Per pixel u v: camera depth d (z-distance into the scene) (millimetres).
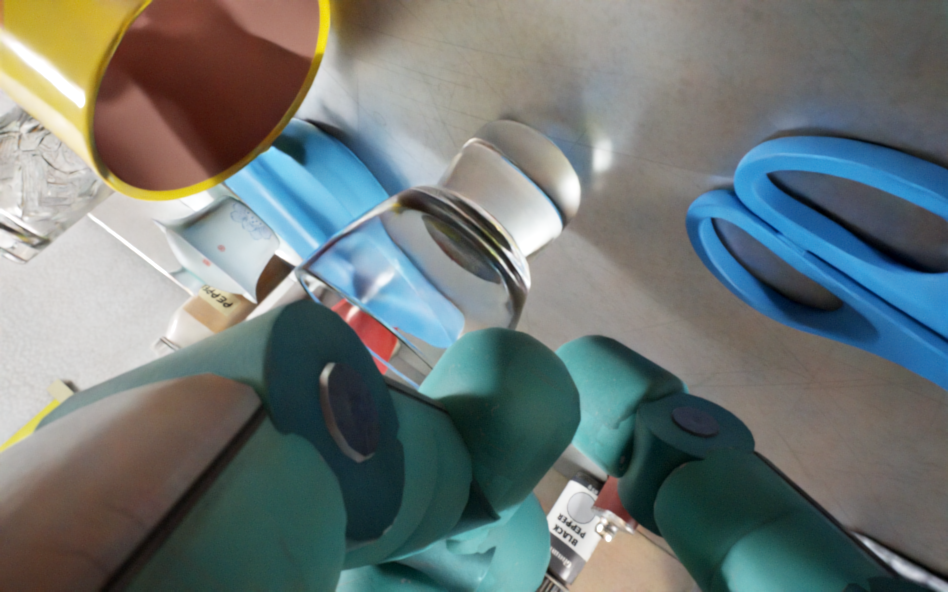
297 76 196
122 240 816
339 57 194
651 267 172
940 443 155
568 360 96
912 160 96
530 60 136
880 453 176
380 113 207
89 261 826
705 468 74
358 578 66
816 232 115
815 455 203
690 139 123
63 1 119
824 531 65
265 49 194
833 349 150
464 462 61
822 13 89
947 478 165
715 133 118
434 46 155
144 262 815
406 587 65
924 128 94
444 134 189
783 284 142
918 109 92
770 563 63
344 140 250
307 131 242
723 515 69
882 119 96
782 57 98
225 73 198
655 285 179
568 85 134
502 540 72
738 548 66
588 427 90
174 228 402
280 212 396
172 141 189
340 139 252
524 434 63
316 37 184
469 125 175
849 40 90
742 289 143
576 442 95
